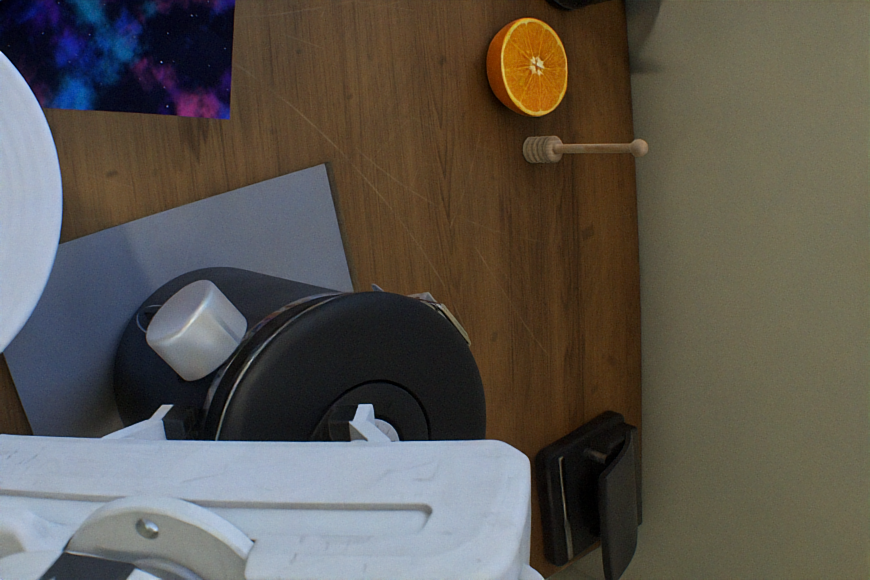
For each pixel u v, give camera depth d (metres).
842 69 0.507
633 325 0.693
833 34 0.507
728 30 0.576
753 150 0.581
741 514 0.649
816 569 0.592
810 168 0.545
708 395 0.659
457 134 0.542
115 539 0.188
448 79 0.532
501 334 0.590
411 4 0.506
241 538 0.190
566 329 0.636
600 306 0.660
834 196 0.533
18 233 0.235
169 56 0.410
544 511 0.634
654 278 0.686
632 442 0.634
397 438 0.318
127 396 0.378
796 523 0.603
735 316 0.624
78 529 0.189
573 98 0.613
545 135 0.597
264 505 0.212
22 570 0.140
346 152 0.488
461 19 0.534
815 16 0.515
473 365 0.341
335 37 0.474
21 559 0.144
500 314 0.587
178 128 0.419
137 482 0.223
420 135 0.523
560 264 0.622
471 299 0.567
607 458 0.626
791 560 0.612
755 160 0.582
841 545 0.570
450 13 0.527
